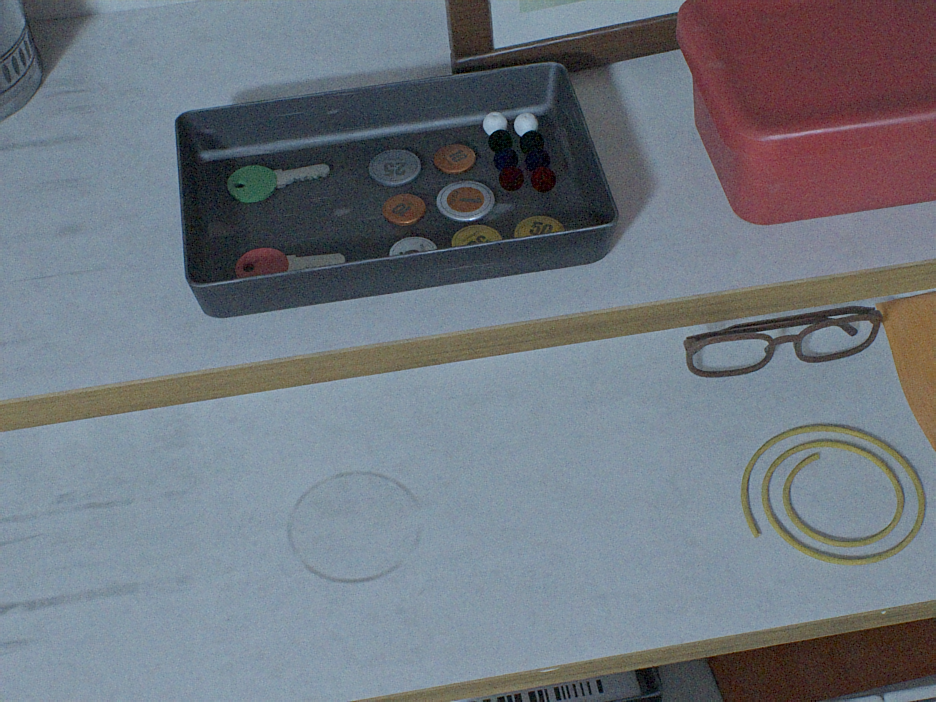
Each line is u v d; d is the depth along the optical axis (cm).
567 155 70.9
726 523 93.1
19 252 68.2
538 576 91.0
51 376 63.0
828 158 64.4
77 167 72.1
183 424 100.0
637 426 98.6
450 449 97.8
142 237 68.6
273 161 71.4
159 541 93.6
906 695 94.6
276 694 86.2
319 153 71.7
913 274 66.4
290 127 71.6
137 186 71.0
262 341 64.0
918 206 68.3
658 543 92.3
